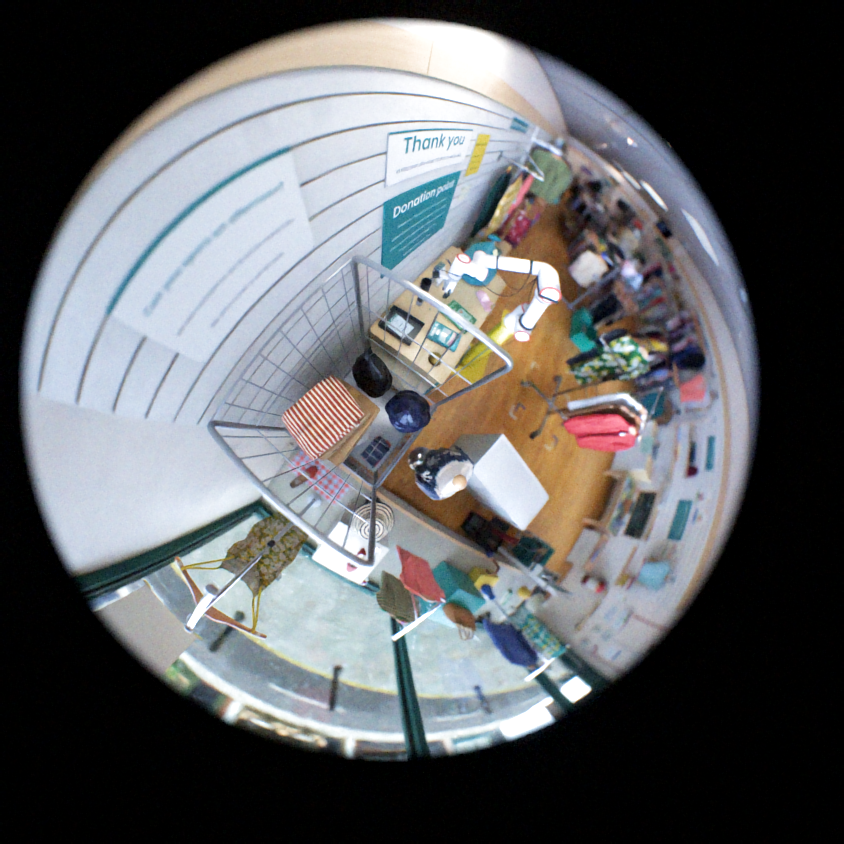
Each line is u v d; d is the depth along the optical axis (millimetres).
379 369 1025
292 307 577
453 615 843
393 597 935
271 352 627
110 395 157
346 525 1216
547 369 2330
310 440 736
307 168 258
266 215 283
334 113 160
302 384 908
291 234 374
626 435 882
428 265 1403
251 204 236
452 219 1093
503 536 1426
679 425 1009
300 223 369
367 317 1153
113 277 89
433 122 300
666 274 1457
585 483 2037
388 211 577
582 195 2252
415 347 1274
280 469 1536
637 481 1575
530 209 1790
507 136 558
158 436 335
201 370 392
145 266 137
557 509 1954
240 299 382
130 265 110
